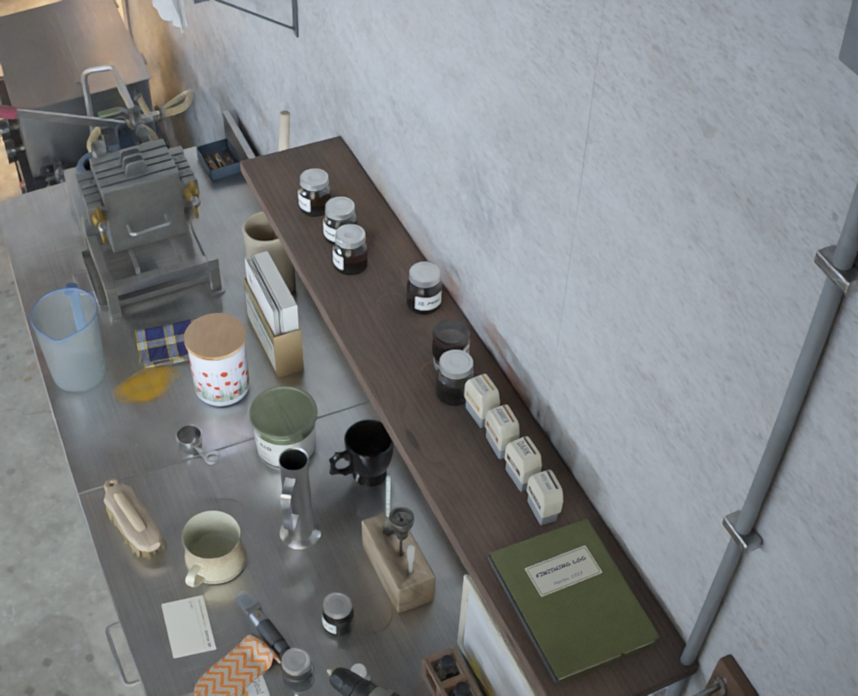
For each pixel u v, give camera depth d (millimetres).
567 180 1463
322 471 2364
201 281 2735
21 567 3196
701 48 1107
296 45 2395
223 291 2720
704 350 1275
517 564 1583
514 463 1669
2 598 3119
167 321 2654
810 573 1188
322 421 2456
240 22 2783
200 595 2151
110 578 2169
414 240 2068
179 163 2635
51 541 3264
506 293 1754
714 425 1299
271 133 2804
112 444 2399
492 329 1848
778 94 1018
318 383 2530
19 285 2732
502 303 1780
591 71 1323
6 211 2928
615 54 1262
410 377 1842
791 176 1038
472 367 1770
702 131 1152
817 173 1001
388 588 2138
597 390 1559
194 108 3647
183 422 2446
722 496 1324
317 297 1965
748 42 1034
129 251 2644
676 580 1493
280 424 2300
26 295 2708
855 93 918
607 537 1634
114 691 2936
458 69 1671
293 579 2182
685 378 1332
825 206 1004
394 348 1885
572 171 1443
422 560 2118
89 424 2436
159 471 2354
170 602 2136
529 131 1521
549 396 1716
